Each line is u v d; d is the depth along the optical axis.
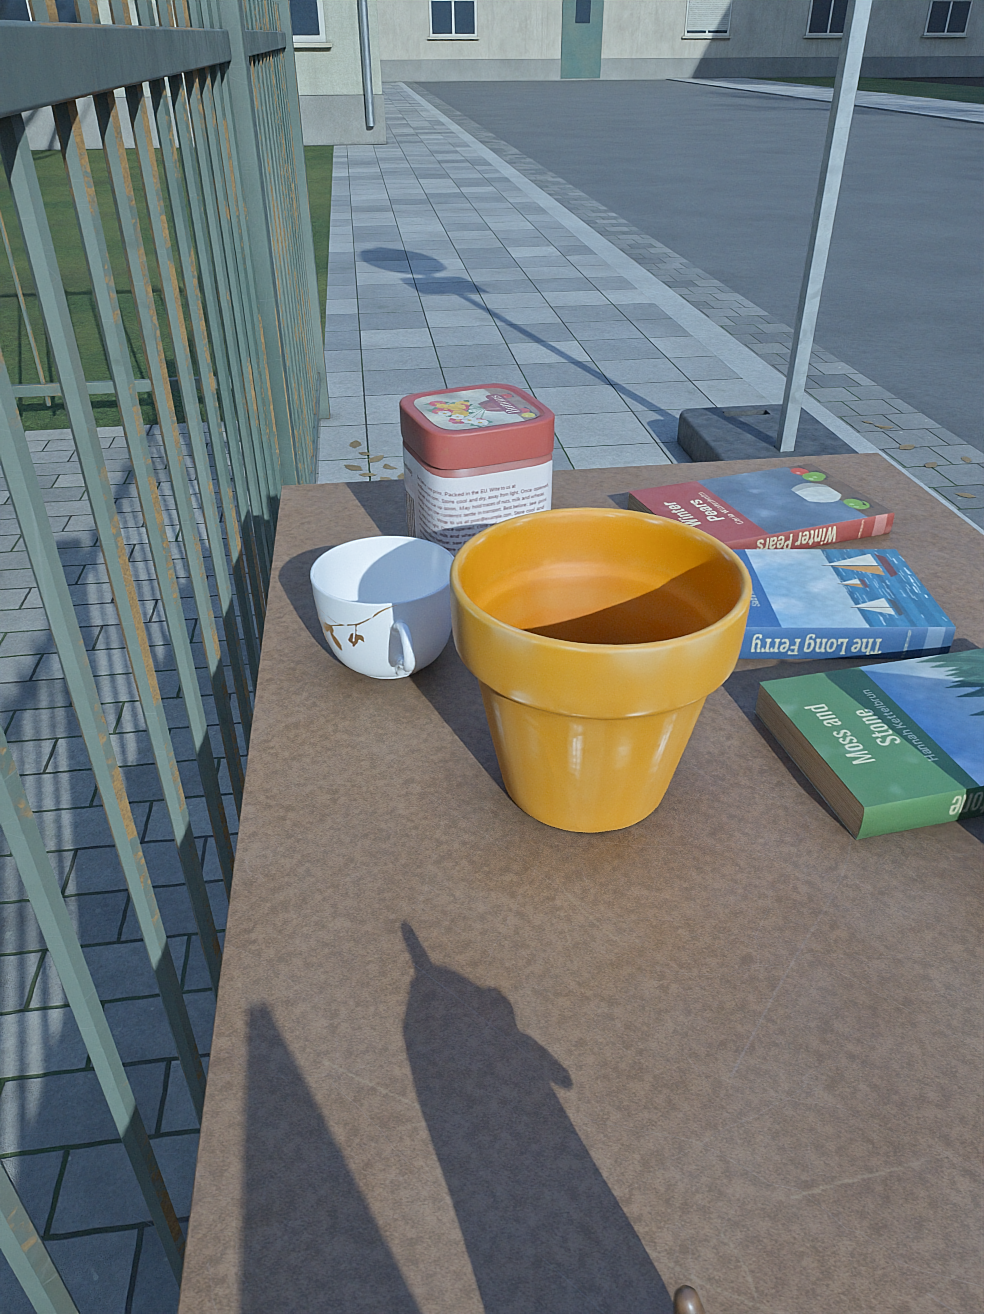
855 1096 0.365
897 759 0.501
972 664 0.576
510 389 0.680
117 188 0.657
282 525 0.791
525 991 0.406
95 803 1.599
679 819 0.494
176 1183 1.070
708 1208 0.331
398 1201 0.333
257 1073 0.374
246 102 1.313
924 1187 0.337
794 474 0.833
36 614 2.121
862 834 0.479
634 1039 0.386
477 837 0.484
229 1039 0.387
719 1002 0.401
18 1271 0.369
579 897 0.450
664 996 0.404
